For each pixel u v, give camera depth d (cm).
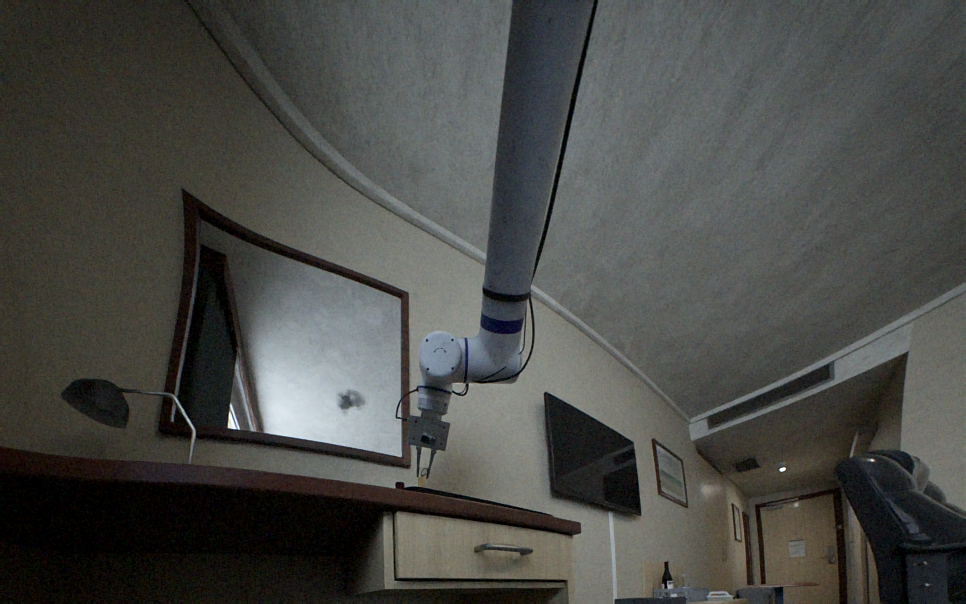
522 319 50.0
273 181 76.3
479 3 69.3
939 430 139.7
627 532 178.0
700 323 149.3
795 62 81.6
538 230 35.9
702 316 144.3
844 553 312.1
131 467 26.3
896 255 122.8
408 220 102.1
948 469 137.7
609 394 176.6
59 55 58.1
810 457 263.3
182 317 63.9
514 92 26.6
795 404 184.7
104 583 57.7
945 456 138.3
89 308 55.9
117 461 25.6
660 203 97.7
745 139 88.4
